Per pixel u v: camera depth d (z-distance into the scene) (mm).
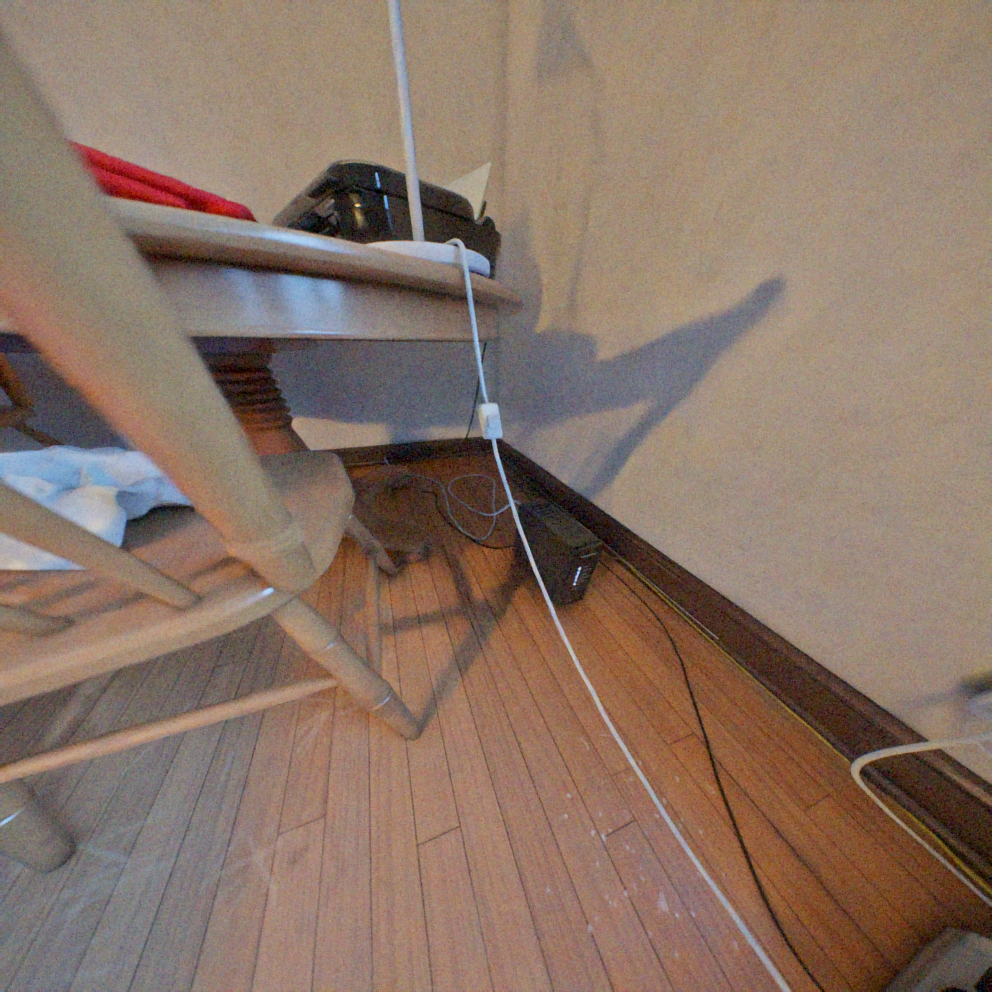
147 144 707
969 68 249
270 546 176
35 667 167
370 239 485
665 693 500
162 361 90
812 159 340
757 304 417
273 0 643
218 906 307
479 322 441
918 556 335
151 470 313
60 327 74
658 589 690
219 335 242
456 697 491
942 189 273
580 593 642
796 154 350
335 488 369
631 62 497
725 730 453
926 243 286
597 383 751
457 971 277
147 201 236
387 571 721
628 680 519
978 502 293
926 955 281
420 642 580
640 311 590
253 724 453
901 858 341
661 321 554
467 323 413
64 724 340
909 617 353
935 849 347
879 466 347
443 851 342
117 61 634
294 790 387
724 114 402
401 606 659
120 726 449
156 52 640
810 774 407
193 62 660
